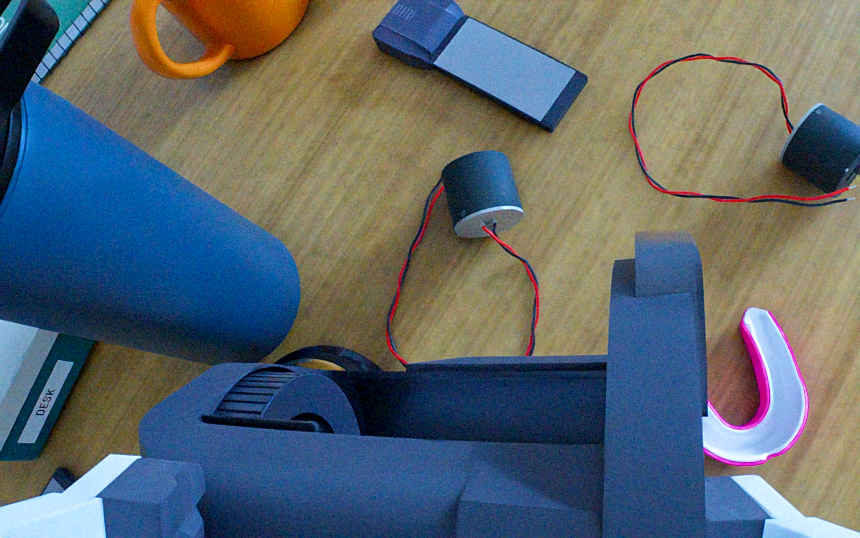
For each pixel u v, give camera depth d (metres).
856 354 0.257
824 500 0.246
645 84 0.309
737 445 0.253
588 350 0.284
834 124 0.251
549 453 0.093
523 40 0.329
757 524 0.080
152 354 0.330
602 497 0.080
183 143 0.360
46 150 0.159
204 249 0.233
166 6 0.314
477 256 0.306
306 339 0.313
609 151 0.304
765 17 0.304
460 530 0.082
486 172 0.281
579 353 0.284
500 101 0.313
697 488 0.073
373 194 0.325
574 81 0.307
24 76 0.146
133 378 0.329
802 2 0.302
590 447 0.093
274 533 0.092
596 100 0.312
